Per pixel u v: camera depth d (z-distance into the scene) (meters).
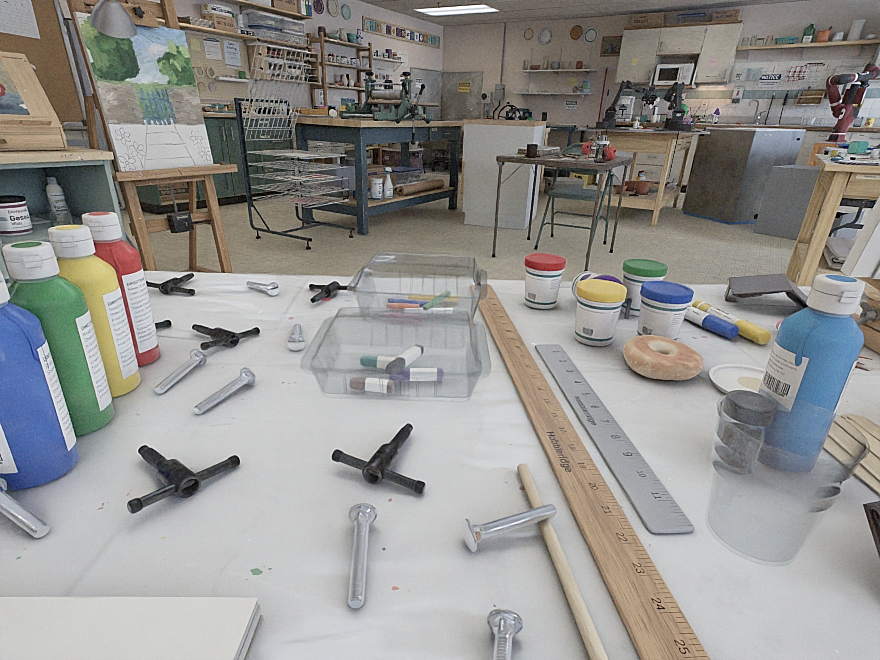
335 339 0.650
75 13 2.067
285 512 0.372
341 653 0.279
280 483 0.400
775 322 0.756
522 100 8.631
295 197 4.400
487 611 0.304
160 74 2.357
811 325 0.396
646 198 5.090
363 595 0.304
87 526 0.357
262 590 0.313
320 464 0.422
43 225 2.028
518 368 0.579
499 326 0.691
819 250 2.665
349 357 0.604
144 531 0.353
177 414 0.483
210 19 5.226
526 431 0.476
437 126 4.923
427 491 0.397
